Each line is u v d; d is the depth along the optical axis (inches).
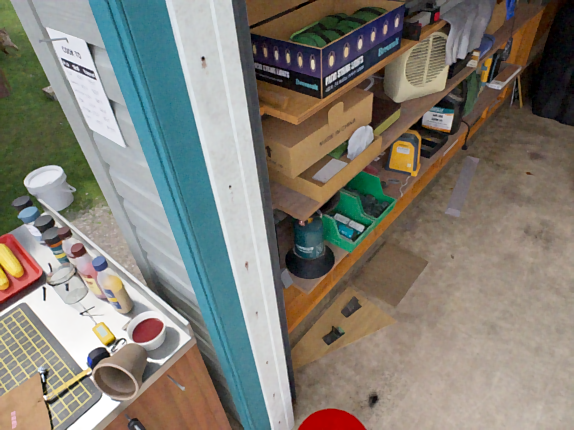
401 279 89.51
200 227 32.27
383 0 43.41
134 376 36.46
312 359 77.62
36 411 37.65
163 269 45.71
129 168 34.94
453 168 118.23
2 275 49.34
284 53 37.49
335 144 47.93
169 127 26.24
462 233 99.10
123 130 31.25
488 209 104.60
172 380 42.01
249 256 38.31
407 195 100.19
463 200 107.68
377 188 61.46
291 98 38.33
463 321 81.47
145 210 38.29
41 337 43.91
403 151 65.62
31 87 184.77
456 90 73.15
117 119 30.86
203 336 50.38
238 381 47.97
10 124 159.30
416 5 53.61
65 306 46.96
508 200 106.54
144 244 44.97
